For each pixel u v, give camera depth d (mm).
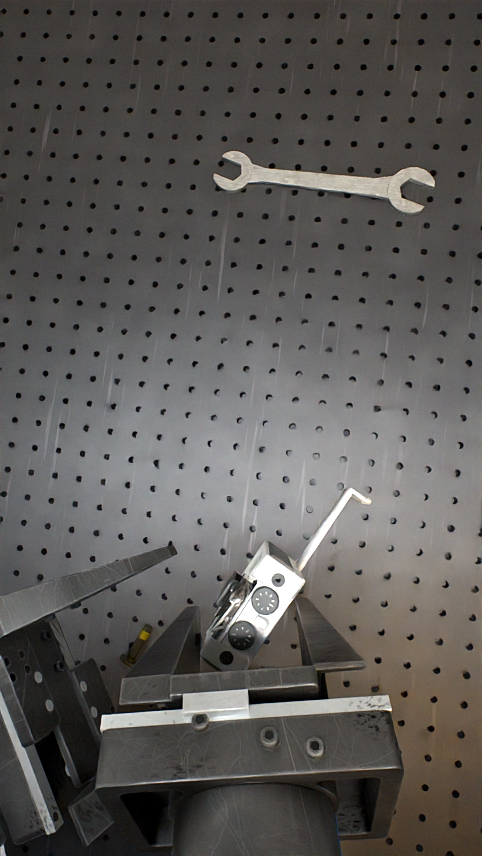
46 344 596
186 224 584
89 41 612
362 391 548
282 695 207
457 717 517
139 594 570
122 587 567
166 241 586
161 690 211
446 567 527
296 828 182
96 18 613
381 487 540
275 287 567
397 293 550
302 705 202
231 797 187
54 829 277
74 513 579
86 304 593
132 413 578
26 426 593
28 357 598
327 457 549
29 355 598
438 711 520
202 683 206
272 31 585
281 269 567
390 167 559
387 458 541
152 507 569
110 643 565
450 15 564
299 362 559
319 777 189
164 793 232
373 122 565
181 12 600
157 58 600
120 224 594
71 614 573
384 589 533
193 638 278
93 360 588
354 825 231
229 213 578
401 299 549
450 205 549
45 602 300
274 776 187
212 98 589
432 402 539
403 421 541
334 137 569
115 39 614
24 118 617
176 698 206
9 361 600
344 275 558
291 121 576
